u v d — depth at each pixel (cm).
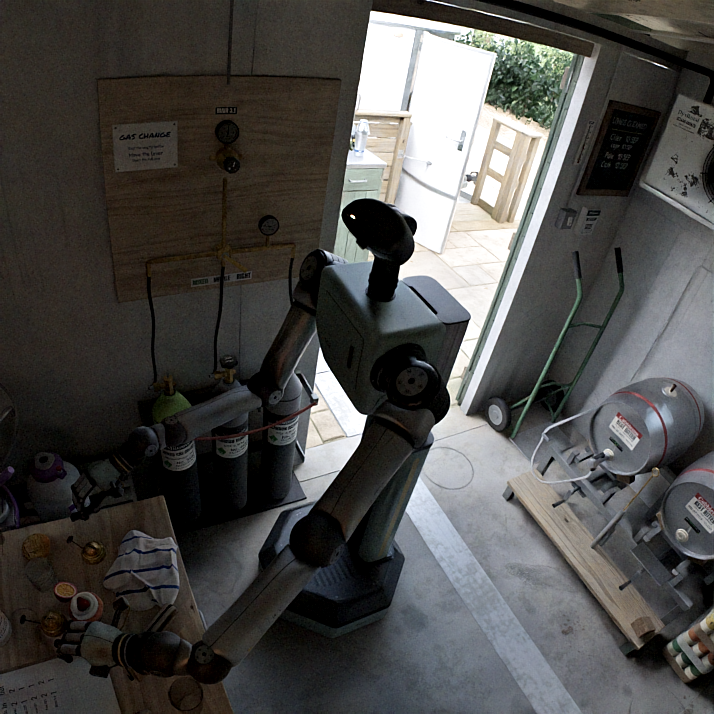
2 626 84.8
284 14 118.1
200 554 201.7
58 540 107.6
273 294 176.0
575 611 202.5
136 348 163.7
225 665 72.7
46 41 97.2
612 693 173.5
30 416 159.5
